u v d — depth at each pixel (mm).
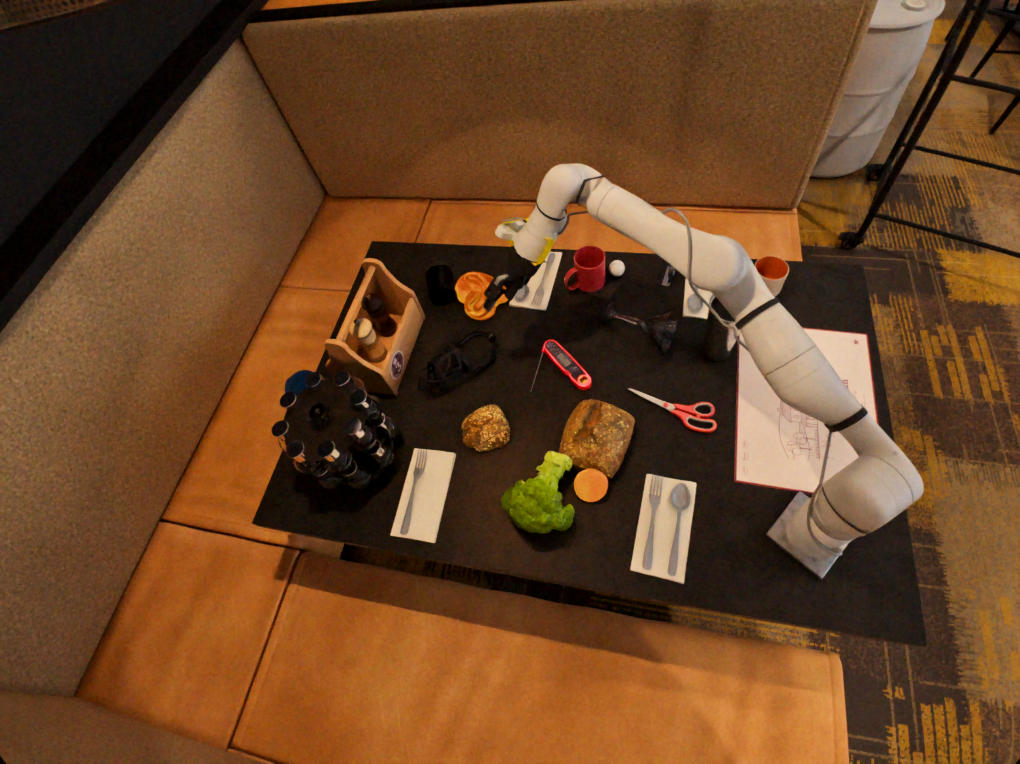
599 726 1170
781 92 1497
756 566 1021
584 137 1755
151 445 1520
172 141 1498
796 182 1741
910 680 1464
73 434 1290
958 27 1836
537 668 1250
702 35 1413
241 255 1802
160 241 1487
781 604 981
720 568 1029
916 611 940
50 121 1268
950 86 2717
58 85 1275
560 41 1502
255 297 1894
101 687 1363
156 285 1486
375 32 1588
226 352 1779
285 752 1229
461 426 1264
